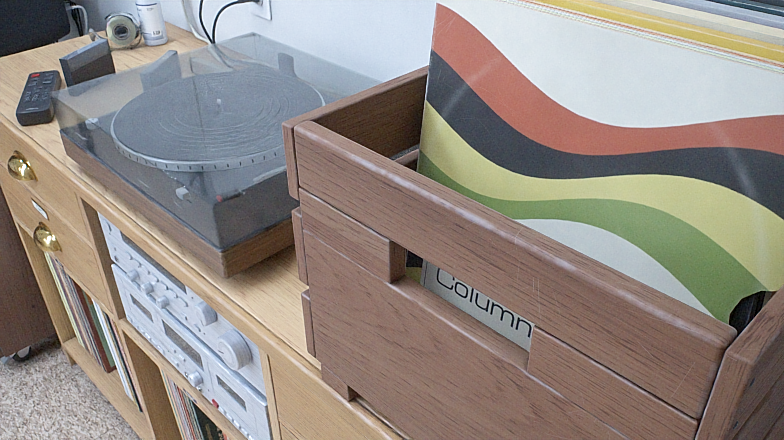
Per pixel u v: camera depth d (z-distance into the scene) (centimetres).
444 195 44.1
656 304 35.1
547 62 50.8
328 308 60.3
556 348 41.2
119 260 111.9
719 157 43.8
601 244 51.8
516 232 40.6
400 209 46.9
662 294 35.8
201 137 92.4
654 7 48.6
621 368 38.0
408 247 48.0
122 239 106.4
